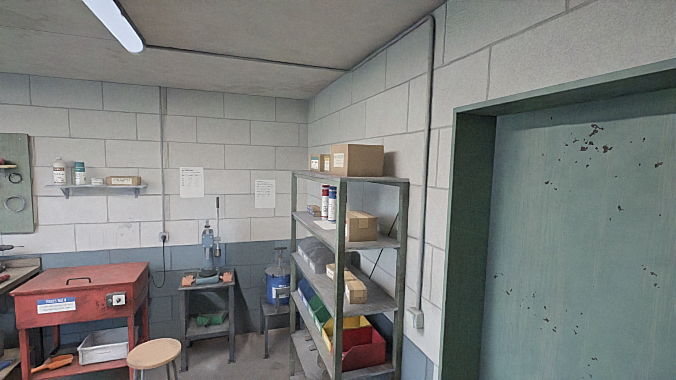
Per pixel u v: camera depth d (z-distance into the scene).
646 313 0.853
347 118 2.310
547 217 1.111
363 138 2.044
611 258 0.929
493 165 1.304
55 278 2.474
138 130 2.903
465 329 1.340
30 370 2.332
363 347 1.588
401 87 1.599
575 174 1.022
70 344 2.726
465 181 1.266
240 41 1.758
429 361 1.396
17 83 2.596
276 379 2.703
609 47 0.735
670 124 0.804
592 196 0.975
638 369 0.871
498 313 1.315
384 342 1.626
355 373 1.561
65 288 2.304
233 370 2.805
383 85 1.780
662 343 0.823
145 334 2.934
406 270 1.568
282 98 3.296
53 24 1.597
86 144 2.786
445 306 1.294
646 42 0.671
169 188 3.032
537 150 1.145
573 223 1.029
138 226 2.978
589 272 0.985
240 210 3.266
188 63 2.190
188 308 3.108
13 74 2.582
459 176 1.254
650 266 0.844
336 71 2.190
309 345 2.379
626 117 0.891
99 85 2.775
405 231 1.547
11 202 2.627
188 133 3.040
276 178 3.355
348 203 2.305
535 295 1.157
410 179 1.528
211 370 2.799
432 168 1.364
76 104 2.735
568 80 0.822
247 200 3.280
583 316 1.003
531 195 1.169
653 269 0.838
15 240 2.690
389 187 1.724
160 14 1.453
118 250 2.944
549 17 0.869
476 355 1.375
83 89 2.741
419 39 1.448
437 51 1.326
